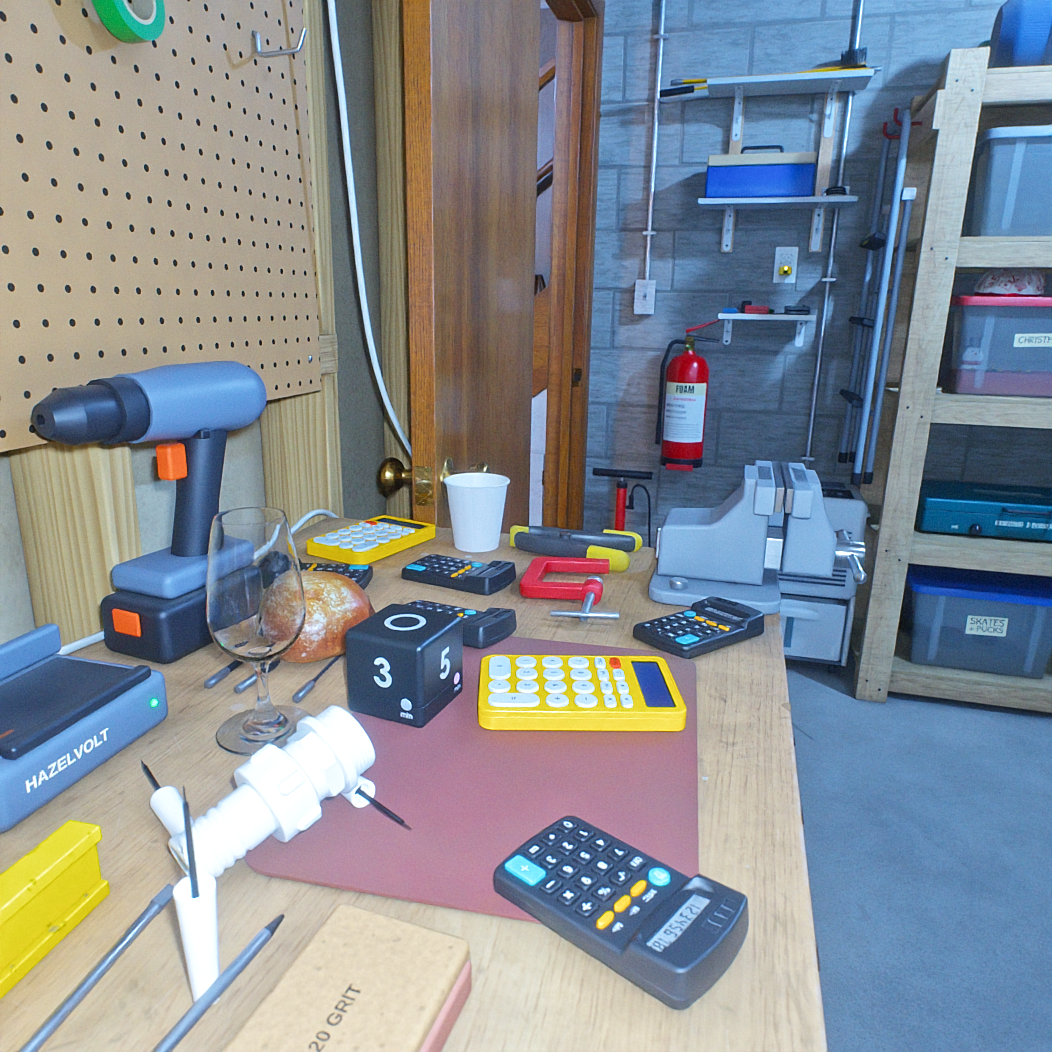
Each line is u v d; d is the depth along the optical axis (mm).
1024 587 2392
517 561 917
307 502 1124
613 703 548
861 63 2389
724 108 2580
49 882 356
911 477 2246
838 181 2527
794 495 744
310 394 1079
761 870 420
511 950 365
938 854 1760
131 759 511
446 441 1146
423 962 326
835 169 2539
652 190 2682
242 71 788
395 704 545
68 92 594
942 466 2677
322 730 432
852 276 2604
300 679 623
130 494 740
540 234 3762
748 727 563
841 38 2444
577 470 2896
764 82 2374
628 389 2897
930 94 2187
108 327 652
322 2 1173
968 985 1419
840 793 1976
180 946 364
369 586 829
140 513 903
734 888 407
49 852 366
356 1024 297
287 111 869
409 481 1163
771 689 620
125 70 645
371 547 906
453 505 939
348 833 437
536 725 543
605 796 474
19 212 563
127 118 651
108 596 652
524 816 454
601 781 489
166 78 690
